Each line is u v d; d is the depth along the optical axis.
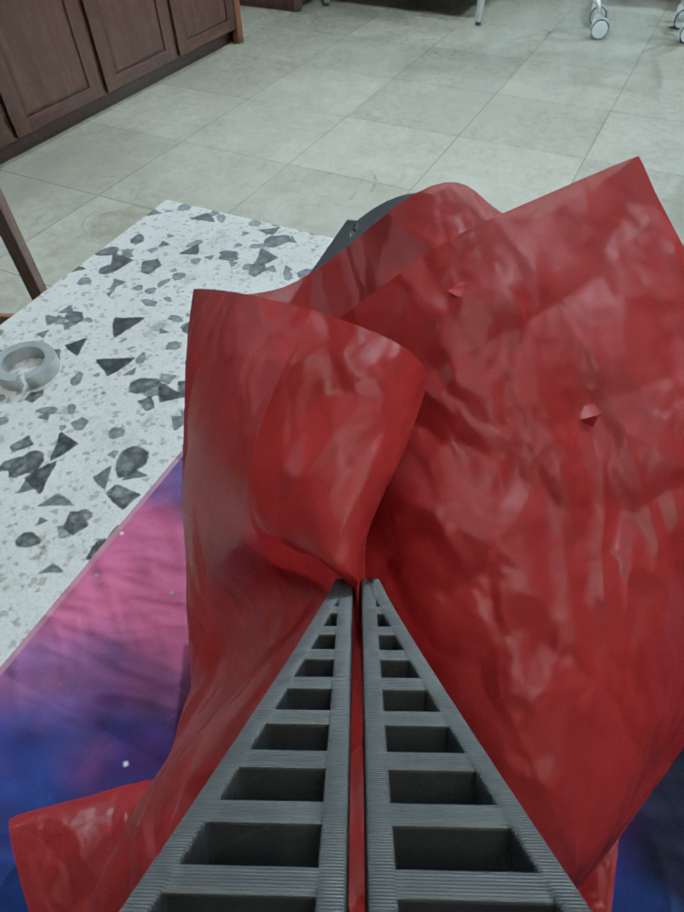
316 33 3.925
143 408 0.460
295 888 0.059
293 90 3.273
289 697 0.094
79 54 2.850
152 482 0.413
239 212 2.416
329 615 0.119
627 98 3.101
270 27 4.032
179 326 0.525
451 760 0.077
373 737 0.081
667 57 3.488
